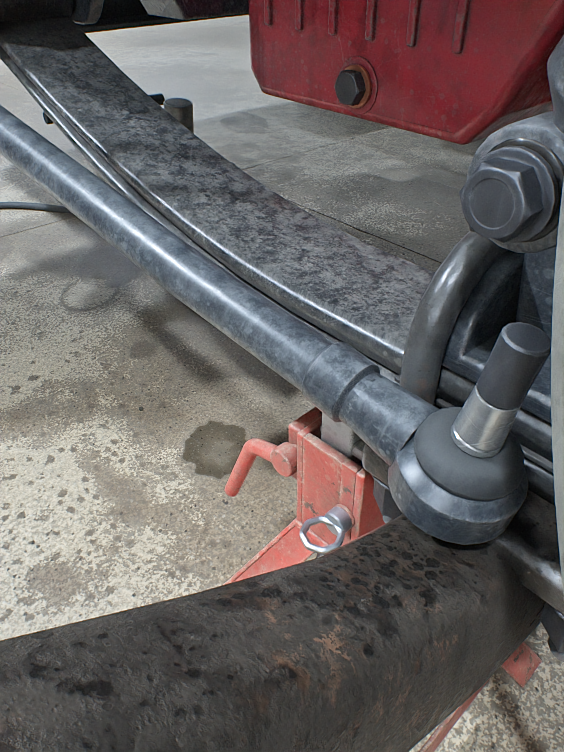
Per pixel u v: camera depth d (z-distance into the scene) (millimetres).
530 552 316
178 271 405
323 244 495
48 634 185
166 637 199
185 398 1127
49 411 1101
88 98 633
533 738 654
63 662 173
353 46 666
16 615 777
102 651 183
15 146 508
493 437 282
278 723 197
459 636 284
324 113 2788
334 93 712
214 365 1211
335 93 711
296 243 495
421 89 623
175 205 528
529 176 234
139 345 1270
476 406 278
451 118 611
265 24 746
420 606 279
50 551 855
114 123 612
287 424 1067
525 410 329
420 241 1668
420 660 263
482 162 241
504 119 603
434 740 594
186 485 953
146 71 3617
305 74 735
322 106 739
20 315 1372
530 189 234
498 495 289
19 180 2097
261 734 191
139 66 3745
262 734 191
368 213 1831
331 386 339
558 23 509
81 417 1087
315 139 2457
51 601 792
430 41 595
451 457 291
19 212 1864
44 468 986
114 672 177
